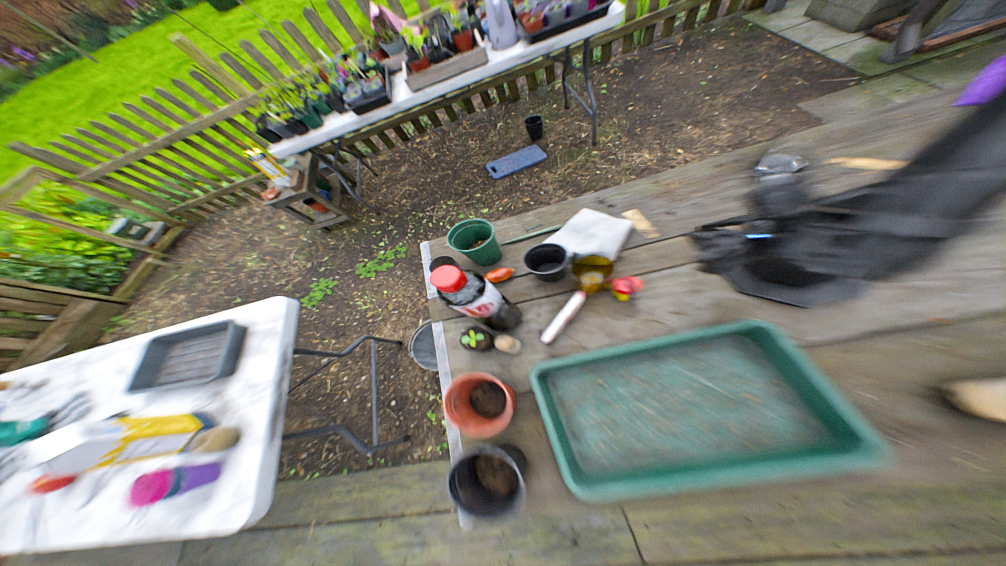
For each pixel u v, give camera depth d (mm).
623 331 510
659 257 554
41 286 2146
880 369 392
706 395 430
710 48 1940
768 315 458
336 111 1398
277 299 907
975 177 200
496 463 446
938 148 284
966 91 533
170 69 6470
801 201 287
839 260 275
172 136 2058
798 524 857
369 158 2542
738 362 440
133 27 10376
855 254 265
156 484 569
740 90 1698
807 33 1745
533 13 1172
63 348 2260
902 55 1450
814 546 829
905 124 537
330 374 1593
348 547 1170
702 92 1776
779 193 285
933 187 216
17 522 785
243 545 1293
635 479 383
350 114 1386
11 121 8000
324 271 2009
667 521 940
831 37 1677
